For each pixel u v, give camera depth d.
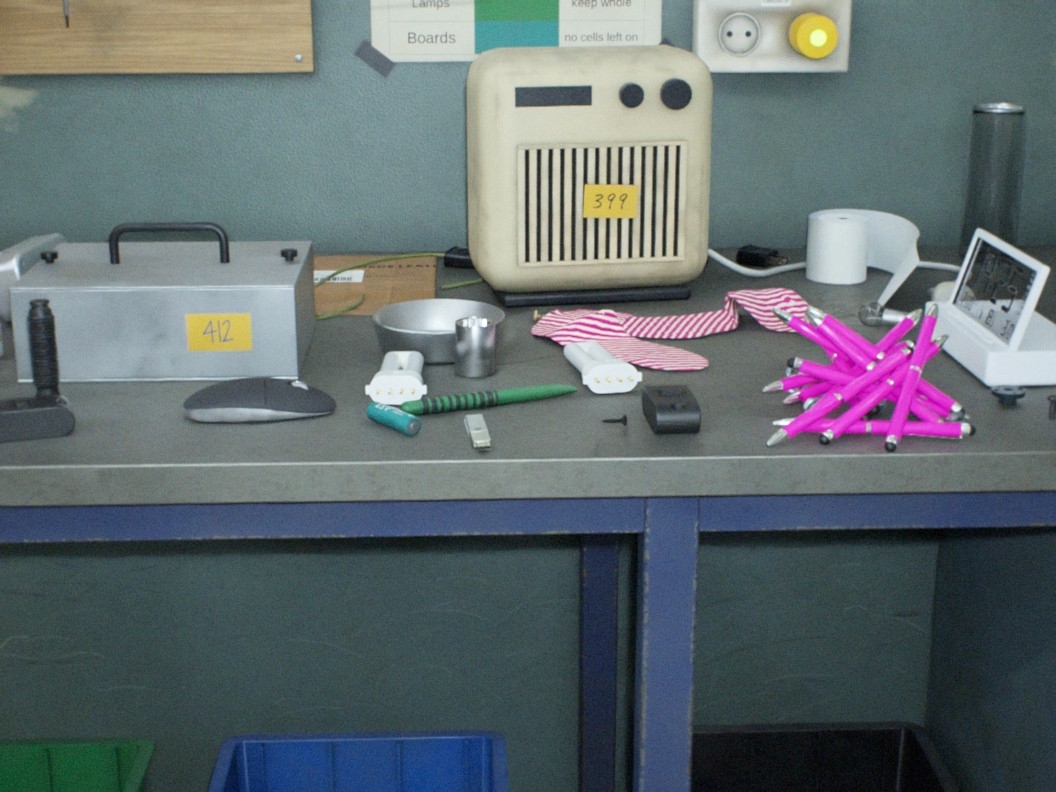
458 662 1.909
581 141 1.474
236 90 1.707
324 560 1.865
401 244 1.761
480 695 1.923
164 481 1.112
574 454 1.126
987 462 1.131
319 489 1.118
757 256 1.676
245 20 1.674
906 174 1.760
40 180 1.726
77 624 1.877
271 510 1.158
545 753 1.948
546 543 1.869
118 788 1.739
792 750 1.762
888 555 1.890
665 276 1.529
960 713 1.731
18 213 1.735
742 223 1.769
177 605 1.874
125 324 1.279
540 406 1.230
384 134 1.726
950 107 1.740
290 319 1.283
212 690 1.908
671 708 1.211
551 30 1.699
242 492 1.117
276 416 1.191
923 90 1.734
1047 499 1.178
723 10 1.654
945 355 1.363
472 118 1.506
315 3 1.684
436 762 1.749
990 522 1.182
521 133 1.462
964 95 1.737
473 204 1.529
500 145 1.465
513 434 1.167
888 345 1.219
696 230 1.520
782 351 1.375
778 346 1.390
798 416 1.206
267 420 1.193
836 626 1.914
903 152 1.753
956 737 1.746
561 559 1.876
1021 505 1.179
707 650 1.917
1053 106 1.744
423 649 1.902
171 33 1.675
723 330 1.432
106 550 1.851
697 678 1.927
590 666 1.835
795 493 1.133
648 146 1.482
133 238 1.748
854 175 1.758
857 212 1.645
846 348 1.198
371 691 1.916
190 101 1.708
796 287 1.596
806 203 1.765
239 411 1.184
